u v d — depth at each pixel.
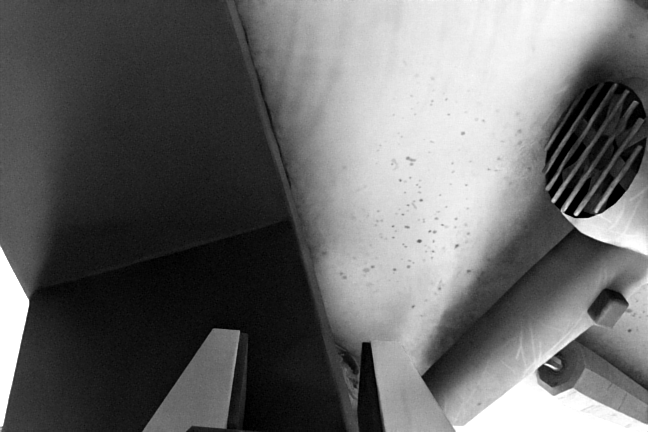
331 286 0.403
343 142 0.366
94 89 0.219
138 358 0.209
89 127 0.224
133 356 0.211
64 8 0.208
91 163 0.230
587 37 0.349
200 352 0.176
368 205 0.383
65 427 0.196
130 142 0.228
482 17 0.343
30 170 0.229
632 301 0.419
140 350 0.212
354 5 0.337
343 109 0.359
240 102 0.225
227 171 0.234
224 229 0.243
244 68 0.220
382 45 0.346
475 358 0.387
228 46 0.217
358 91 0.355
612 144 0.328
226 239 0.243
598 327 0.426
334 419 0.176
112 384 0.204
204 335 0.210
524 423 0.455
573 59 0.354
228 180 0.236
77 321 0.229
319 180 0.375
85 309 0.233
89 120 0.223
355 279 0.402
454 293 0.410
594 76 0.358
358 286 0.404
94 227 0.239
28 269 0.244
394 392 0.163
